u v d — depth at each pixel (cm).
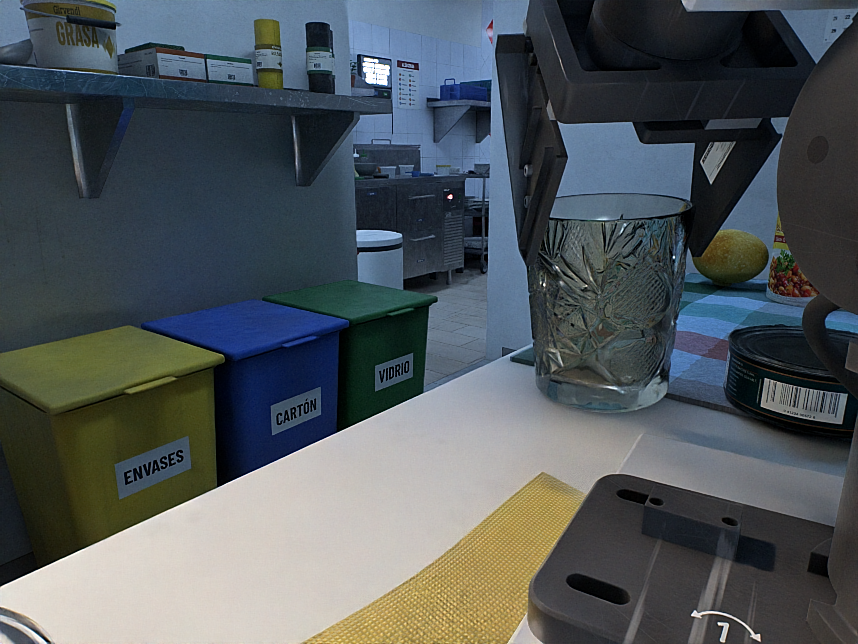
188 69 137.8
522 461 27.6
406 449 28.8
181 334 149.3
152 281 166.1
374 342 172.5
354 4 461.2
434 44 536.6
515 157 30.2
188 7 161.2
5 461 145.8
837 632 13.0
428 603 18.7
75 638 17.6
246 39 175.5
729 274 58.9
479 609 18.5
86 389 114.6
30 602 19.1
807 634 13.8
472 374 38.5
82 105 139.1
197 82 135.5
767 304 54.0
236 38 173.1
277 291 198.8
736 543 16.1
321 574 20.3
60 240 147.0
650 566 16.1
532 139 28.8
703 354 40.8
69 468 114.4
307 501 24.5
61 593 19.5
